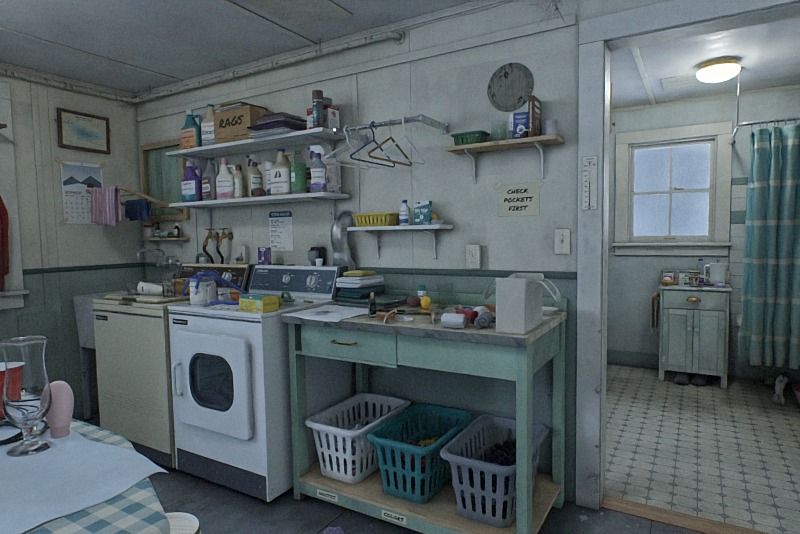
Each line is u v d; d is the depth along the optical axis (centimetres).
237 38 279.9
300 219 308.2
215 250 350.6
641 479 253.5
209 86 342.2
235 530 215.5
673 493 239.5
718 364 394.4
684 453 282.1
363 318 218.7
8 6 237.0
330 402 269.9
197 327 249.9
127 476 80.9
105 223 333.8
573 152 222.9
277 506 234.1
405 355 203.0
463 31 245.6
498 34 235.4
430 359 197.2
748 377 419.8
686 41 296.0
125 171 380.2
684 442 296.7
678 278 438.5
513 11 232.4
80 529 66.5
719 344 393.2
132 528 66.6
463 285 254.9
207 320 245.6
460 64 247.6
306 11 246.2
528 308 183.9
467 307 243.2
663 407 355.8
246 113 294.6
